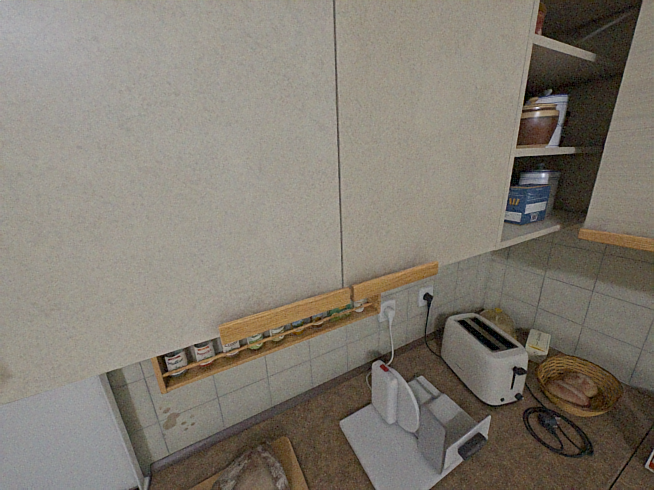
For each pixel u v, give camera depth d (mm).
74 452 566
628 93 572
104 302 284
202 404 724
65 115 235
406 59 387
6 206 232
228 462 709
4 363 257
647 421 763
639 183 580
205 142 291
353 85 358
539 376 888
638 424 756
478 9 428
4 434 502
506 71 496
